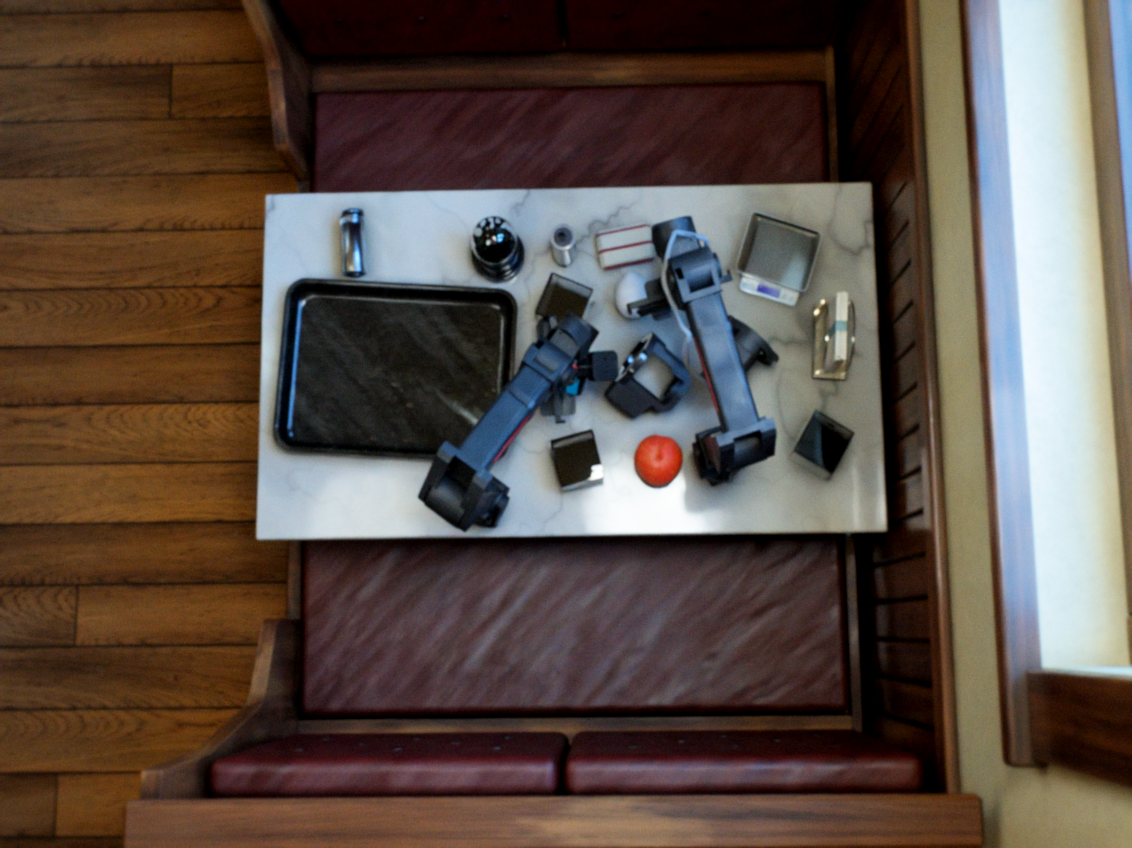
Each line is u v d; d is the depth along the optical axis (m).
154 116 3.194
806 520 2.250
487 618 2.514
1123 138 1.531
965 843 1.683
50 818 2.945
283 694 2.415
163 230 3.149
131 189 3.168
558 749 2.072
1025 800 1.589
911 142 2.036
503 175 2.649
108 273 3.137
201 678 2.983
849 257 2.319
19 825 2.945
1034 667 1.520
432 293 2.313
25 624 3.014
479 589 2.522
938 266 1.967
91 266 3.141
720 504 2.259
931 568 1.947
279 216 2.362
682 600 2.508
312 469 2.290
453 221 2.351
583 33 2.504
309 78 2.700
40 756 2.967
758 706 2.475
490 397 2.297
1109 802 1.321
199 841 1.712
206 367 3.094
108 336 3.113
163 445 3.069
